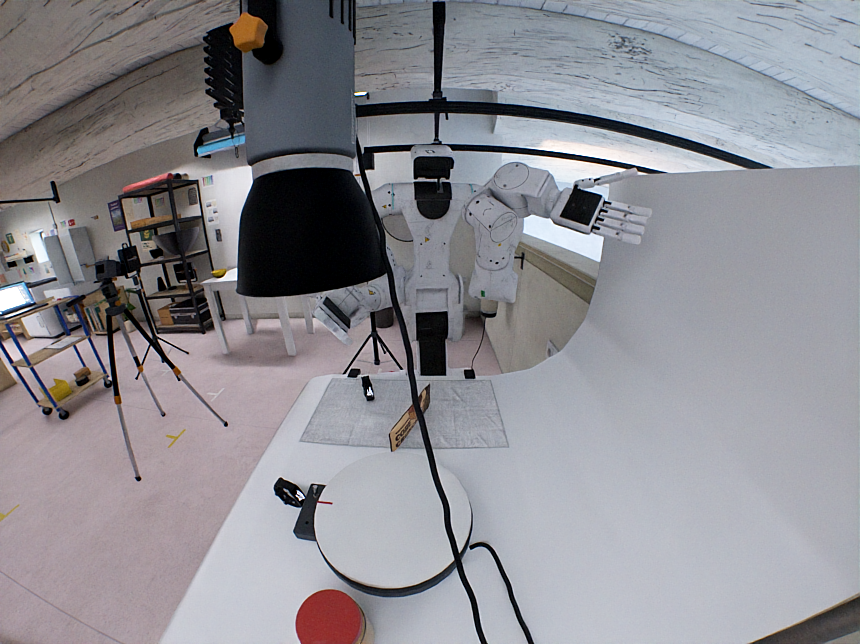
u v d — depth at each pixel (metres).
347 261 0.267
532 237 1.784
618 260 0.585
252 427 1.609
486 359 2.390
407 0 1.038
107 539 0.786
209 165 2.491
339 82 0.221
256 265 0.244
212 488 1.165
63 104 1.100
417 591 0.300
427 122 2.376
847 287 0.147
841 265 0.151
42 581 0.550
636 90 1.193
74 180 2.391
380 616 0.282
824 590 0.121
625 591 0.267
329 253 0.254
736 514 0.230
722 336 0.311
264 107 0.203
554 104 2.031
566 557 0.339
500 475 0.503
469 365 2.309
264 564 0.329
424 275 0.934
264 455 0.556
